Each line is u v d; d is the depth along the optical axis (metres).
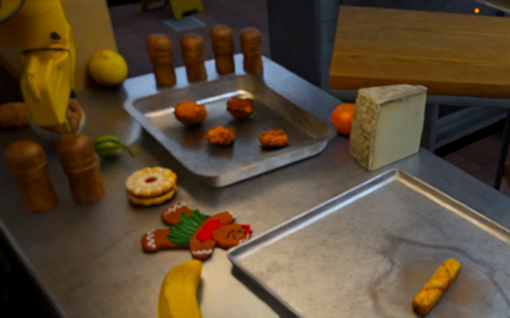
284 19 3.150
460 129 2.802
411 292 0.750
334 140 1.056
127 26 4.003
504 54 1.475
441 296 0.735
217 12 4.400
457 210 0.903
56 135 0.930
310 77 2.840
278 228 0.813
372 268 0.781
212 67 1.263
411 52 1.426
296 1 3.012
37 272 0.723
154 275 0.738
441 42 1.503
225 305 0.708
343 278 0.760
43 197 0.805
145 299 0.704
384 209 0.892
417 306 0.710
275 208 0.875
